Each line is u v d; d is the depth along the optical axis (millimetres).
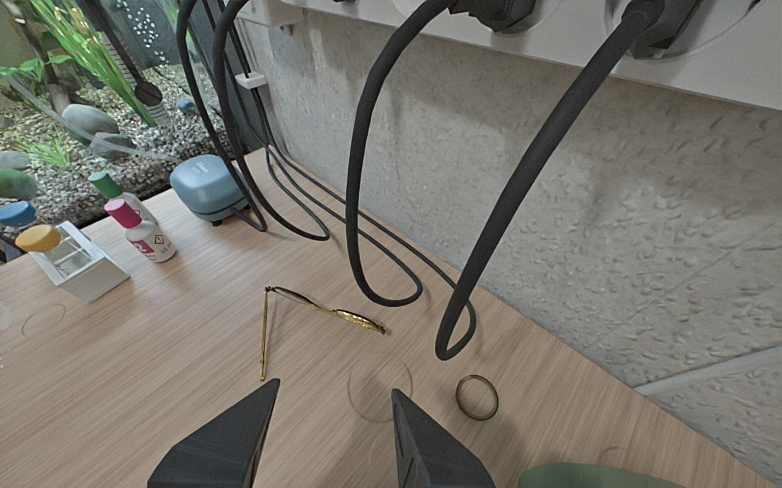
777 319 144
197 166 329
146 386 224
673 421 201
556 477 183
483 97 186
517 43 123
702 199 139
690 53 91
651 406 208
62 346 246
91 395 220
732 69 87
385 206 348
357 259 128
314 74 299
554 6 108
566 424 202
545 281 237
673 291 172
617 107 142
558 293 235
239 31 358
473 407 210
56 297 279
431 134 234
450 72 193
